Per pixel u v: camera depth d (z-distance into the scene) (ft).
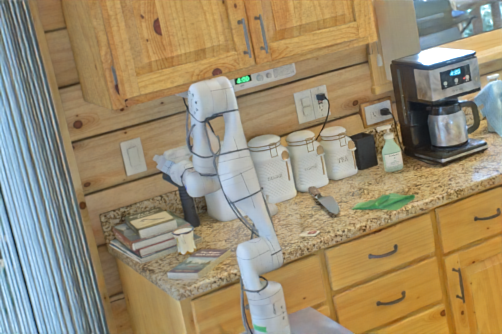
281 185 11.362
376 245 10.483
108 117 10.928
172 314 9.810
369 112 12.553
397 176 11.594
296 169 11.560
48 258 11.073
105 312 11.084
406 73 11.772
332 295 10.365
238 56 10.437
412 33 12.303
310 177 11.593
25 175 10.269
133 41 9.891
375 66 12.459
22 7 10.070
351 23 11.074
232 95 8.457
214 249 10.049
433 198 10.646
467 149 11.773
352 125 12.513
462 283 10.962
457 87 11.580
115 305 11.243
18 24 10.062
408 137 12.098
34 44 10.354
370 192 11.181
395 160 11.773
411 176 11.502
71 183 10.525
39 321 10.510
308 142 11.564
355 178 11.799
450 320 11.191
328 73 12.303
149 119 11.214
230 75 10.494
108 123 10.953
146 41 9.929
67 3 10.278
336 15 10.971
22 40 10.102
